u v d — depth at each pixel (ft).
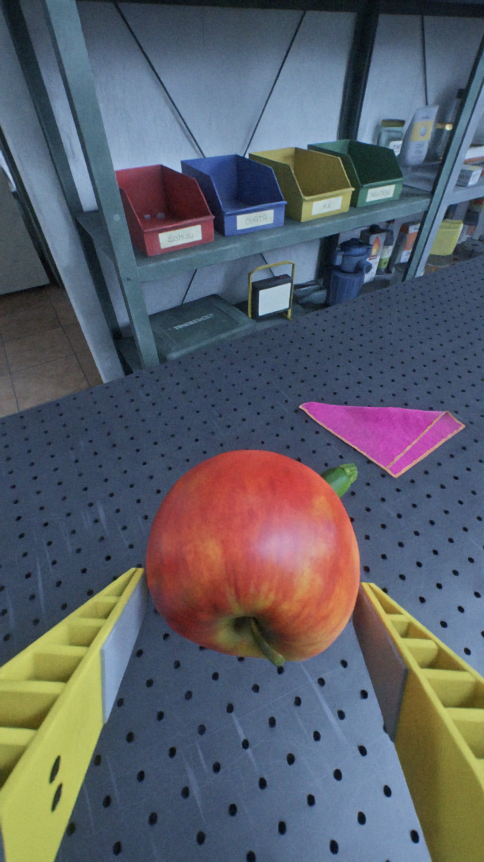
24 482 1.423
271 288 3.507
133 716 0.922
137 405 1.729
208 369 1.921
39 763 0.185
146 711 0.929
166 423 1.648
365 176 3.248
